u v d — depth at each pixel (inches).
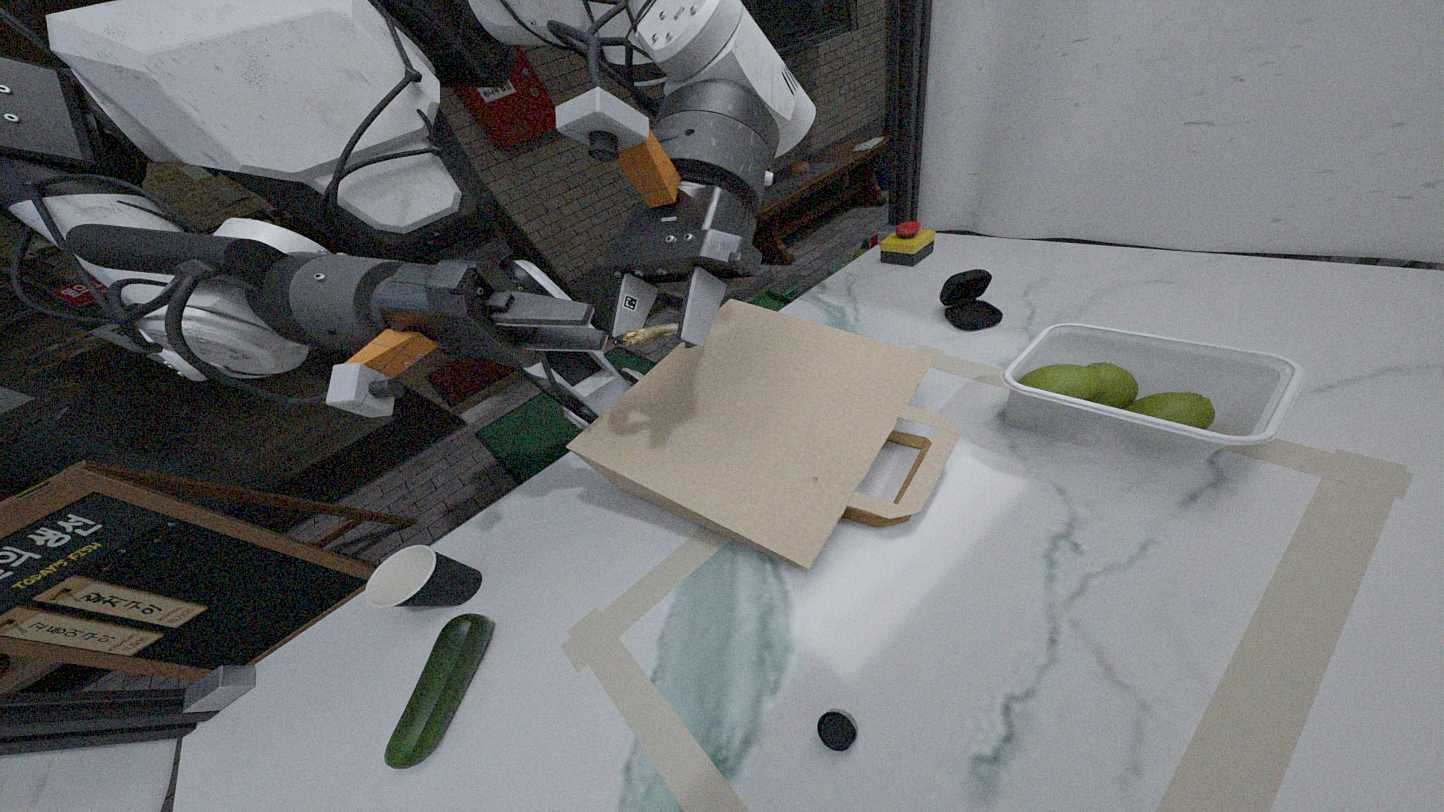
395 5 17.61
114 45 13.35
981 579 14.78
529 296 11.10
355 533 66.63
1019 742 11.63
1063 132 23.63
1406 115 16.83
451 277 9.73
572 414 34.23
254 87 15.20
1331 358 17.41
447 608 19.55
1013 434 18.61
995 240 30.38
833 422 17.56
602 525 20.75
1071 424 16.46
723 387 18.42
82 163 14.66
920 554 15.92
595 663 16.05
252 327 11.38
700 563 17.94
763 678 14.29
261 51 14.88
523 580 19.60
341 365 10.39
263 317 10.70
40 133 13.97
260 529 40.29
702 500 16.02
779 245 93.05
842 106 97.54
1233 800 10.01
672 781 12.92
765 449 17.08
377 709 16.92
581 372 33.52
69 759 15.63
